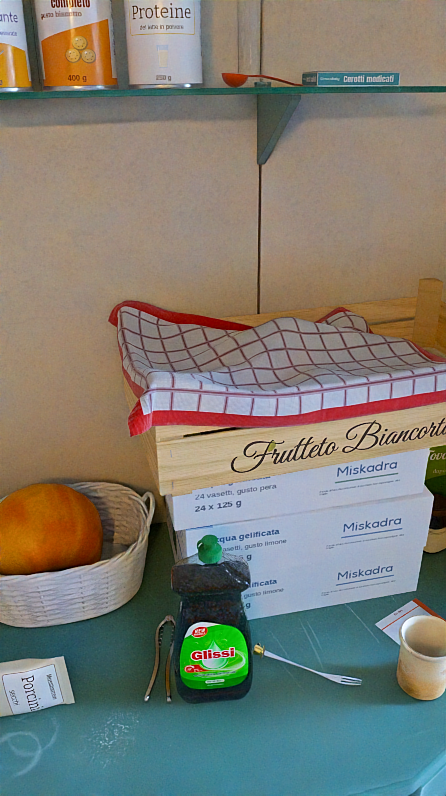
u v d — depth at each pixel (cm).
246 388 84.9
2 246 99.4
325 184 105.8
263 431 83.1
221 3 91.0
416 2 96.3
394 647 99.2
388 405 86.1
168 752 83.9
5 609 100.9
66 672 87.8
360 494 98.5
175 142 98.1
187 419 78.3
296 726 87.2
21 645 100.3
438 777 85.5
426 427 90.9
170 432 79.2
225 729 86.9
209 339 99.2
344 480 96.6
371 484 98.1
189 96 95.6
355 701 90.6
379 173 106.9
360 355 95.3
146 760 82.9
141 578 111.4
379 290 116.4
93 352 110.2
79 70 77.5
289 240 108.7
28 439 114.8
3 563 98.4
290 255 110.0
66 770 81.7
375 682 93.4
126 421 117.3
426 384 86.4
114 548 120.1
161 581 113.1
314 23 94.7
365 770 81.3
